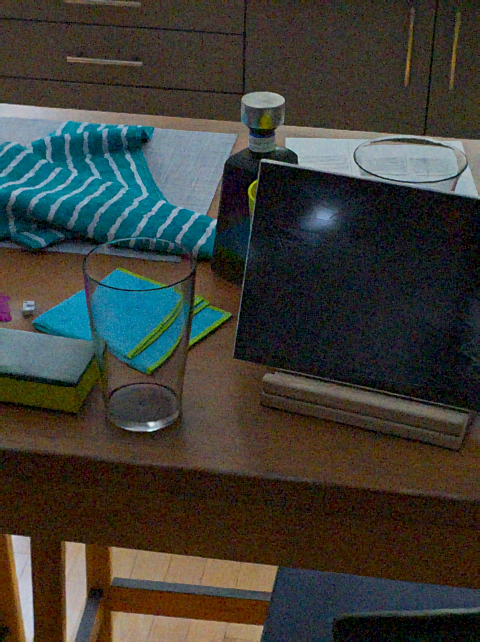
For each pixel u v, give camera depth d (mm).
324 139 1608
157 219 1373
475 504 1037
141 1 2891
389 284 1110
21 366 1123
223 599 2043
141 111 3021
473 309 1090
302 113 2964
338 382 1140
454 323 1097
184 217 1377
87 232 1361
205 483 1068
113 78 2991
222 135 1621
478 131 2921
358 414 1105
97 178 1439
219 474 1061
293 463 1069
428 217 1091
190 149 1584
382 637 1266
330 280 1126
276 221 1134
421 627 1269
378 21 2832
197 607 2057
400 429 1096
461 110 2903
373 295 1116
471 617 1278
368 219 1108
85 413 1124
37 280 1315
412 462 1073
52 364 1127
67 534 1156
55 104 3045
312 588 1369
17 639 1992
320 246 1125
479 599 1359
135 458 1072
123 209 1378
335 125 2966
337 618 1281
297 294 1138
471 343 1095
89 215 1364
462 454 1083
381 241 1107
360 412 1103
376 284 1114
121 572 2508
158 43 2933
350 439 1098
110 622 2099
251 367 1188
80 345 1157
